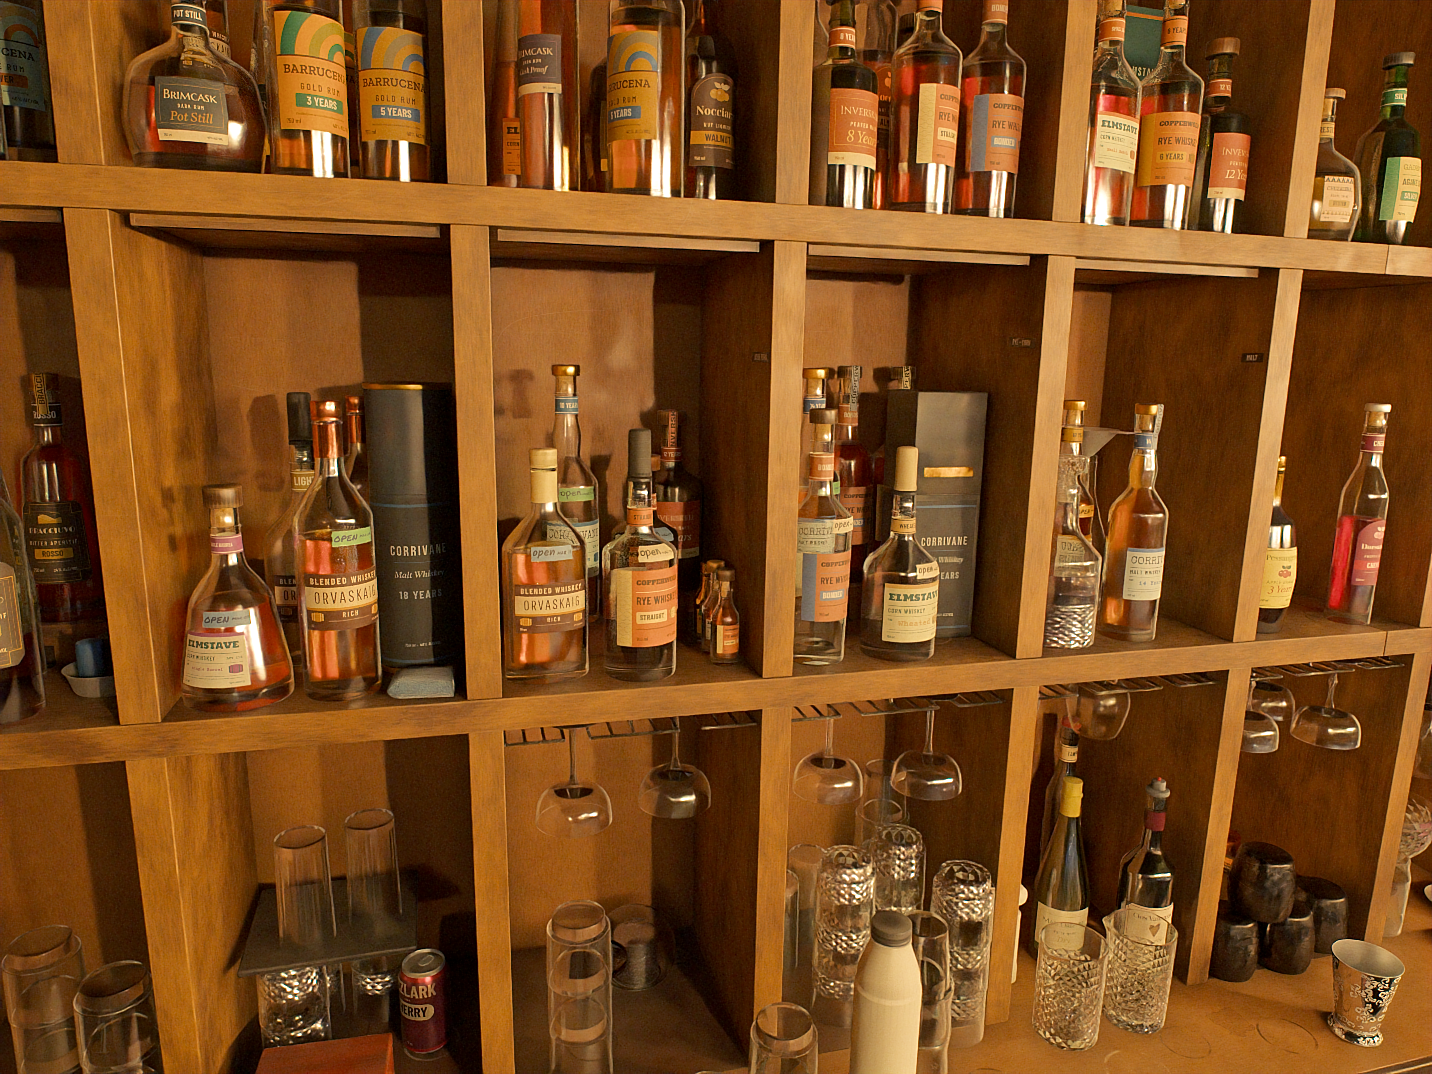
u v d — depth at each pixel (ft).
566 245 3.650
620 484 4.508
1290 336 4.026
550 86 3.341
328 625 3.296
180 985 3.332
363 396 3.912
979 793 4.305
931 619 3.927
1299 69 3.811
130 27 3.060
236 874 4.035
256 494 4.099
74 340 3.807
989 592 4.167
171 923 3.282
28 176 2.749
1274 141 3.946
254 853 4.375
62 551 3.660
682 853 4.977
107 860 4.232
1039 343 3.739
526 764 4.658
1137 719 4.907
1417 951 4.904
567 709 3.499
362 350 4.098
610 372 4.393
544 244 3.627
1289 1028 4.322
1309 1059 4.126
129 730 3.118
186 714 3.220
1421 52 4.432
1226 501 4.278
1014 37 3.822
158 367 3.253
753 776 3.863
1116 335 4.963
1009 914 4.235
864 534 4.553
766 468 3.552
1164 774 4.725
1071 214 3.645
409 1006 4.018
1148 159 3.864
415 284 4.101
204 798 3.608
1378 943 4.927
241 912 4.091
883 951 3.419
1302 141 3.856
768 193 3.415
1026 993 4.553
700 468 4.549
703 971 4.680
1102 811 5.207
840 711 5.056
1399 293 4.591
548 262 4.226
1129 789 4.984
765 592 3.627
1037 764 5.461
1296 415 5.201
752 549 3.763
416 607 3.615
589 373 4.369
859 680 3.793
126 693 3.099
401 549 3.564
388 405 3.461
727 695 3.656
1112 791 5.120
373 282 4.056
